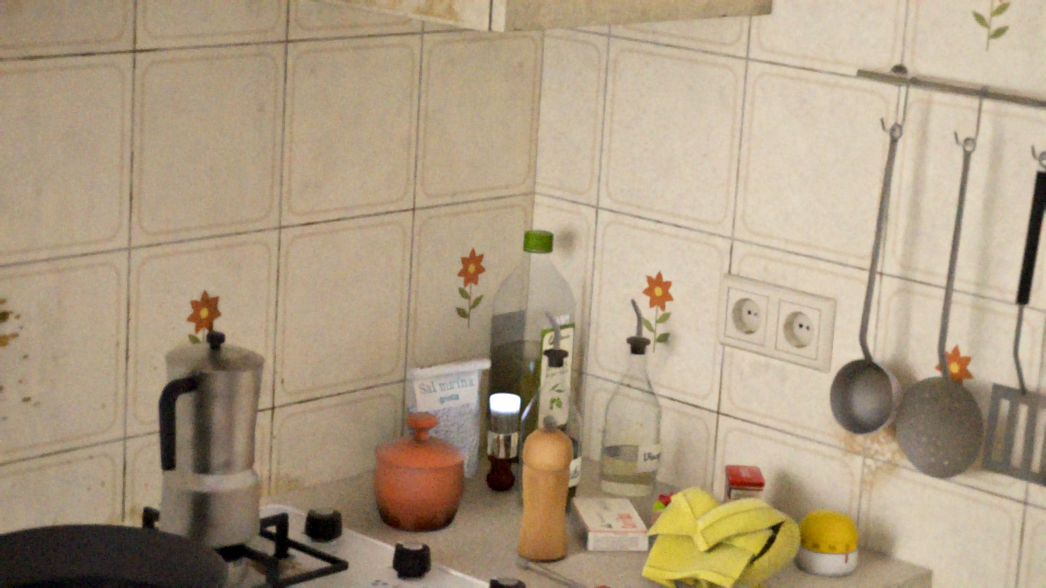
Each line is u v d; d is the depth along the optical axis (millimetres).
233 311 2562
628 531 2537
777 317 2636
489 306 2855
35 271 2363
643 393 2795
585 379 2855
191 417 2287
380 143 2672
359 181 2660
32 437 2400
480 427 2886
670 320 2753
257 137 2538
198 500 2298
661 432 2718
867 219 2549
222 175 2514
